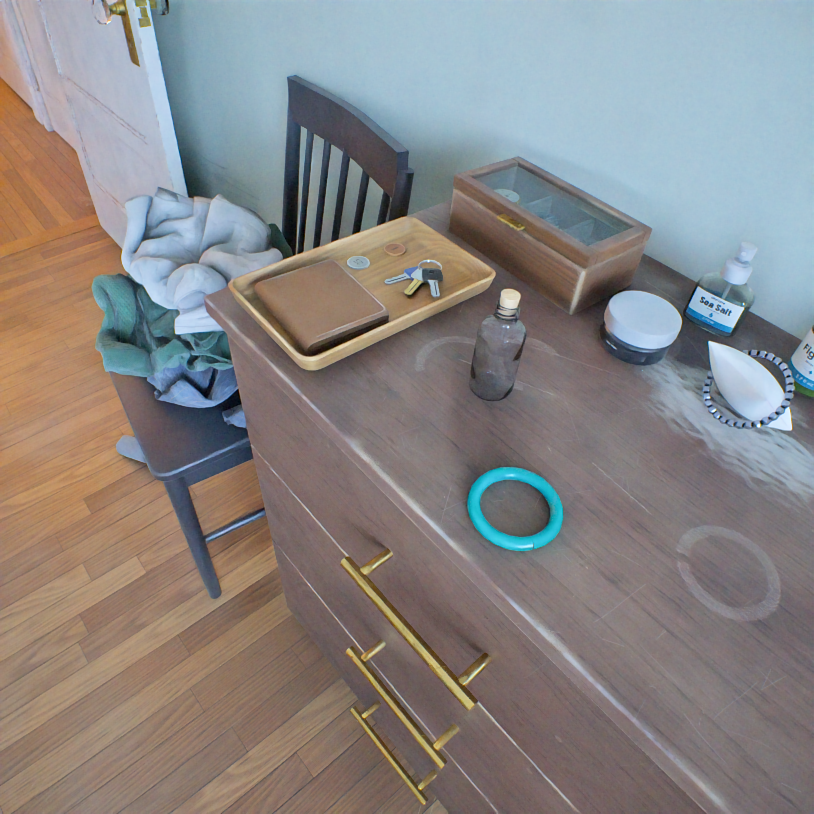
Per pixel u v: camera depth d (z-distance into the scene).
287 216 1.191
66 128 2.667
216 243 0.947
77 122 1.873
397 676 0.733
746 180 0.588
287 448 0.641
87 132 1.831
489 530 0.408
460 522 0.422
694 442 0.488
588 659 0.357
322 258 0.630
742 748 0.324
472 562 0.401
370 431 0.477
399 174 0.832
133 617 1.210
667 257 0.698
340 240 0.635
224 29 1.219
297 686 1.137
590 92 0.674
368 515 0.543
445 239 0.649
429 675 0.629
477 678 0.524
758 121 0.553
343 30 0.944
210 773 1.020
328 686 1.140
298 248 1.199
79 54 1.549
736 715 0.336
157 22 1.446
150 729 1.063
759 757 0.320
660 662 0.358
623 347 0.542
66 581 1.254
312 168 1.208
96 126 1.724
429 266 0.641
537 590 0.388
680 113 0.608
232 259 0.883
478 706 0.556
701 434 0.495
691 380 0.541
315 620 0.966
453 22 0.773
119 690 1.107
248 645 1.187
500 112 0.786
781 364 0.481
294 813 0.986
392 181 0.853
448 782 0.796
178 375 0.992
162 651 1.166
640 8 0.586
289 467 0.668
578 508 0.436
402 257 0.650
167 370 0.991
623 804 0.418
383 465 0.454
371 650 0.693
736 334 0.596
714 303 0.573
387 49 0.890
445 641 0.542
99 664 1.138
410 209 1.028
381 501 0.503
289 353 0.518
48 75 2.531
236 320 0.565
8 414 1.573
